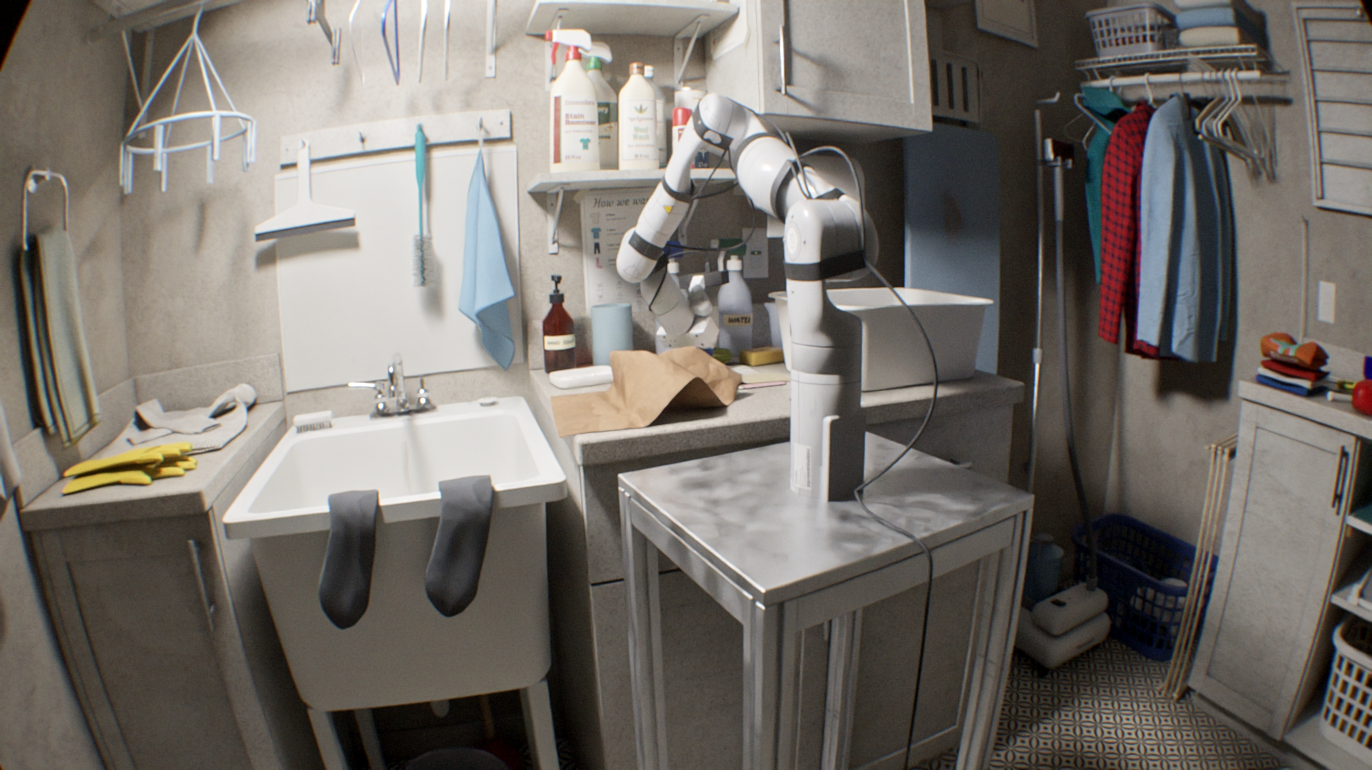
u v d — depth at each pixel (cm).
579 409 121.2
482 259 143.4
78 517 74.7
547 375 153.2
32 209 73.7
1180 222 162.0
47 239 74.3
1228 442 151.1
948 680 147.7
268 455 124.9
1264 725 124.1
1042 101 184.7
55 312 78.8
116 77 102.8
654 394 111.5
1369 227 118.5
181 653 88.1
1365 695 99.8
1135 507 234.4
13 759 51.6
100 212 104.6
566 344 151.8
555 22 137.6
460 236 149.9
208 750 91.9
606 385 140.8
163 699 87.4
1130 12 175.0
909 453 103.9
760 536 77.7
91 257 101.8
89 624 79.8
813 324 83.3
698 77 162.3
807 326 84.0
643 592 100.0
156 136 83.9
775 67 135.0
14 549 66.4
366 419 144.9
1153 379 221.8
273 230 128.8
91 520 75.9
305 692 99.7
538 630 112.5
